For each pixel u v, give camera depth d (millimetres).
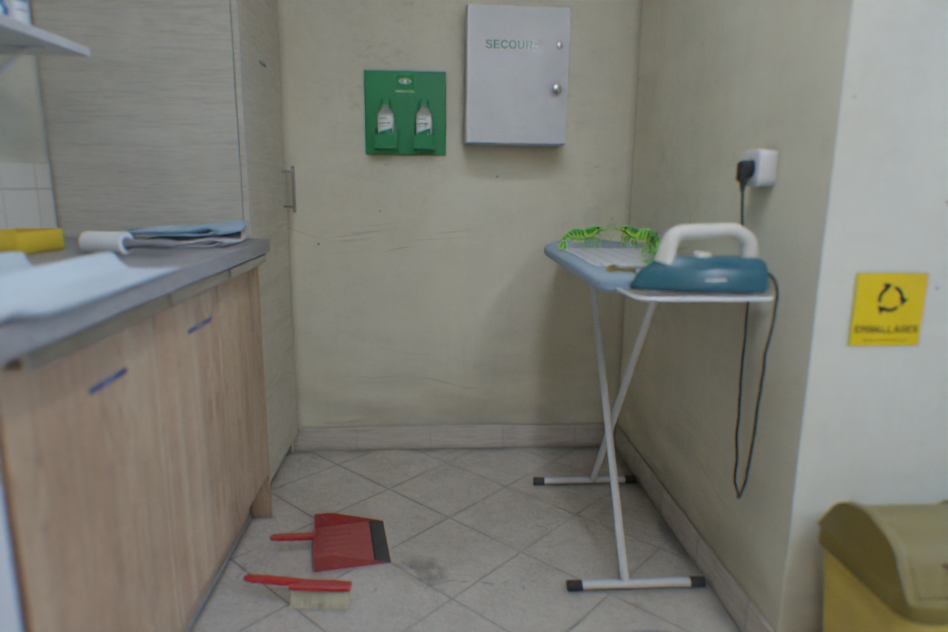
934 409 1350
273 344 2223
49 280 995
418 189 2462
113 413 1081
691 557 1898
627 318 2560
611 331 2626
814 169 1293
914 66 1204
